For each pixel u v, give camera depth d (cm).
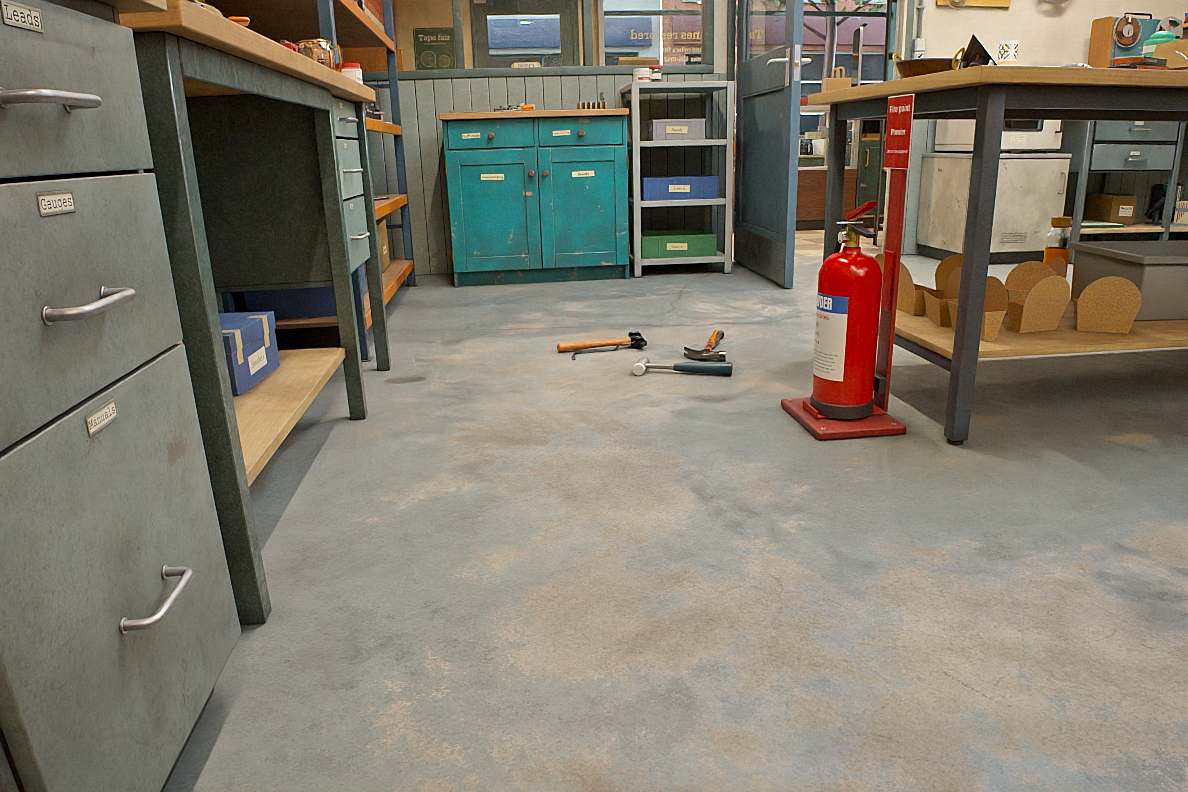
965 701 94.0
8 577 52.4
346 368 198.7
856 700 95.2
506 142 379.0
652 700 96.6
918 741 87.9
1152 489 148.8
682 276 411.3
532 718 94.1
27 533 55.0
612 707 95.6
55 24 61.5
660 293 365.4
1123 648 102.1
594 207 392.3
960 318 167.2
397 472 168.7
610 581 124.0
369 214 233.6
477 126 375.2
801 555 129.9
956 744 87.1
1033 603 113.5
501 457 175.5
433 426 196.6
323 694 98.9
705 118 435.3
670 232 441.3
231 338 155.7
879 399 192.2
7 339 54.1
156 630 74.1
